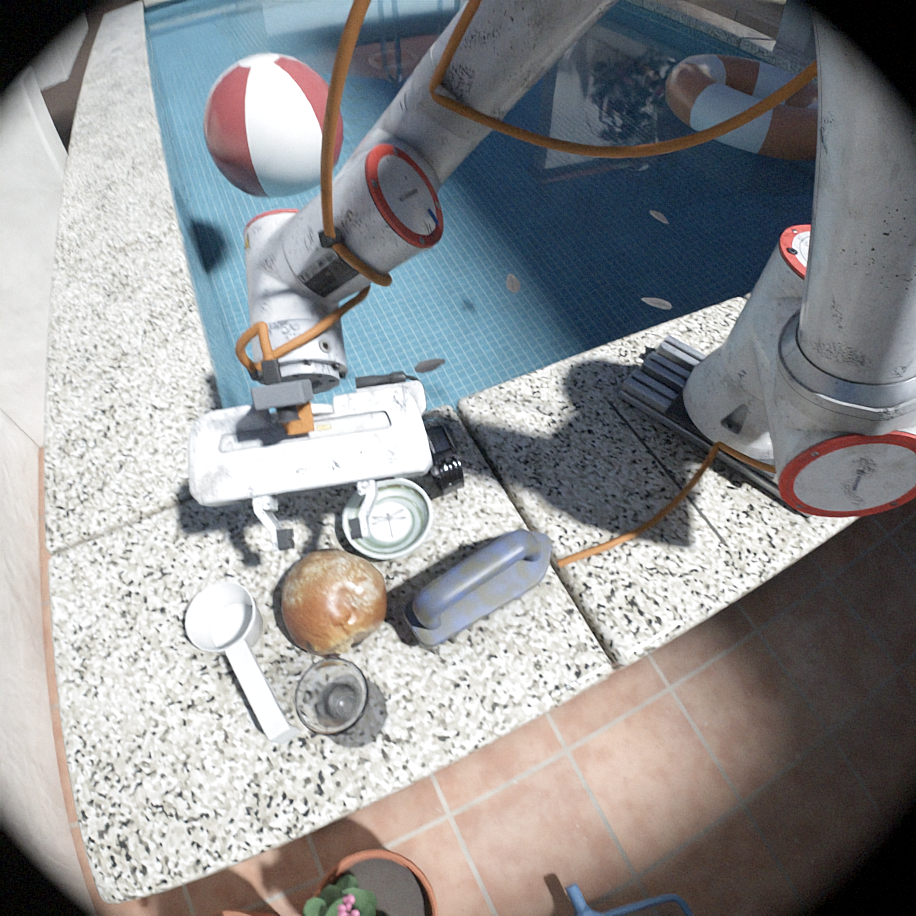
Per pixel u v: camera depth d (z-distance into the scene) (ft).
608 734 3.711
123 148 3.583
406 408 1.358
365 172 1.080
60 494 1.861
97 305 2.493
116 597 1.638
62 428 2.042
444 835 3.347
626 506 1.835
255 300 1.348
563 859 3.251
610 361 2.239
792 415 1.183
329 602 1.445
